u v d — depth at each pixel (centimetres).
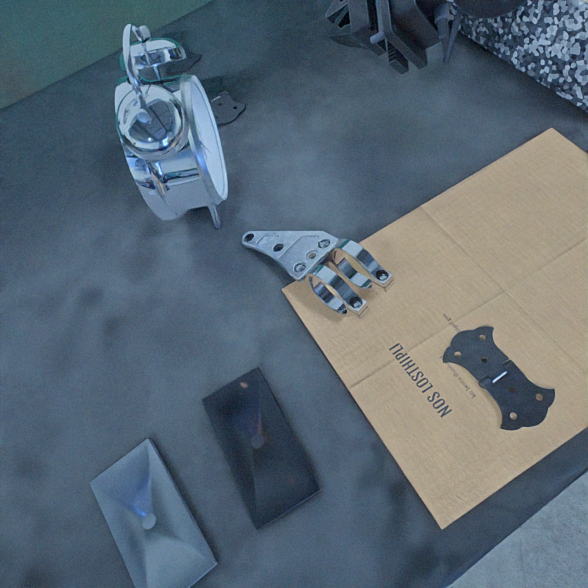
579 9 38.4
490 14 28.5
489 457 30.3
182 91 33.1
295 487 30.8
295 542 30.0
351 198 42.0
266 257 40.3
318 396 34.0
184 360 36.8
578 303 34.2
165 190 34.9
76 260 42.9
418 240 38.5
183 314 38.8
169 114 30.2
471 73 47.0
